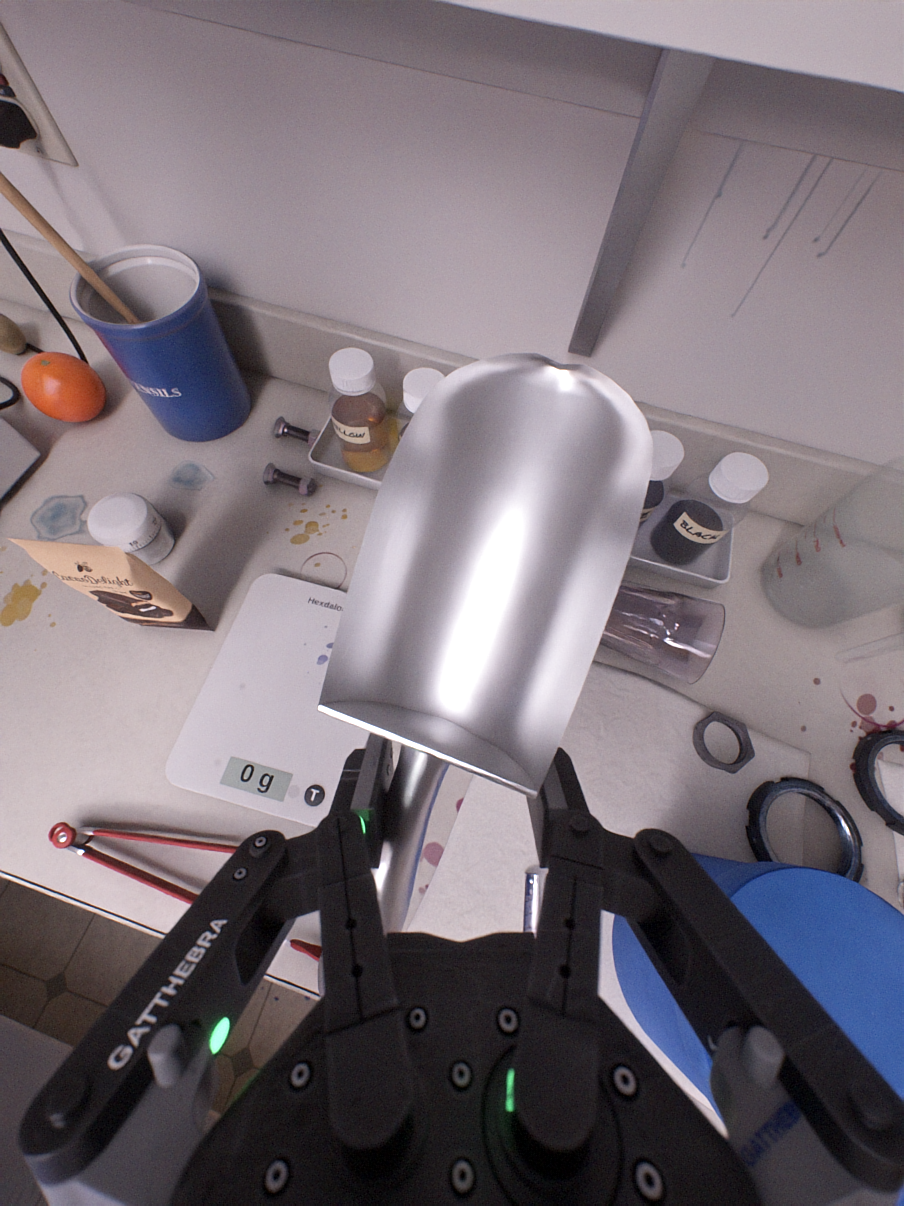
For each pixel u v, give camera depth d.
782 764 0.473
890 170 0.322
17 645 0.488
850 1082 0.075
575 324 0.477
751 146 0.332
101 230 0.556
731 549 0.540
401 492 0.153
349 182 0.429
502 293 0.473
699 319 0.438
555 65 0.313
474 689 0.169
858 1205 0.073
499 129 0.365
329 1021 0.080
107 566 0.359
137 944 1.130
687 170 0.352
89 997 1.088
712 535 0.489
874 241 0.355
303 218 0.470
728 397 0.495
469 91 0.351
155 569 0.529
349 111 0.384
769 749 0.479
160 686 0.478
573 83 0.317
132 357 0.487
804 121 0.301
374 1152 0.066
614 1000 0.392
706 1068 0.267
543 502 0.163
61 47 0.410
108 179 0.499
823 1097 0.075
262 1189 0.067
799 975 0.281
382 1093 0.070
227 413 0.583
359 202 0.441
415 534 0.161
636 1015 0.377
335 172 0.425
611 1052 0.081
